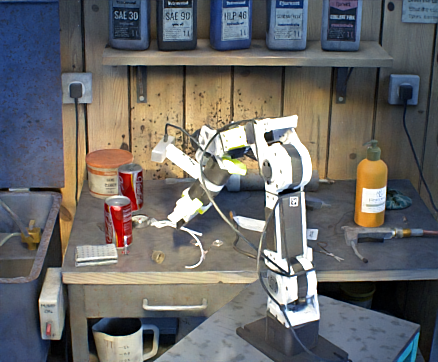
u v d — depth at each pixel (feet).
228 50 7.370
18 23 7.401
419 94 8.104
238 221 7.312
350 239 6.918
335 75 7.996
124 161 7.697
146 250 6.809
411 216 7.510
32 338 6.522
